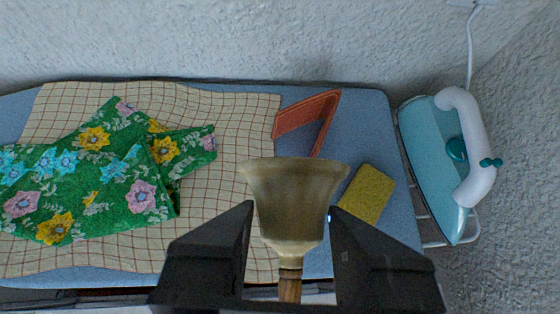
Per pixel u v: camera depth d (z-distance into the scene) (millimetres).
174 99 502
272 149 481
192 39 456
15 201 399
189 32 443
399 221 455
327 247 427
